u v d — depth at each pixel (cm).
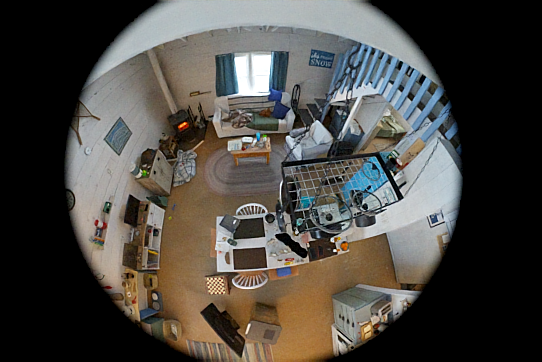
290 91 385.2
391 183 76.6
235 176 323.4
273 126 370.2
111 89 139.3
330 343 124.6
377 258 211.8
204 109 403.6
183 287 189.3
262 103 368.5
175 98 348.8
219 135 377.7
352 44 247.8
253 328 108.8
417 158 96.6
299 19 12.3
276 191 303.5
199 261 221.5
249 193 300.9
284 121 368.1
